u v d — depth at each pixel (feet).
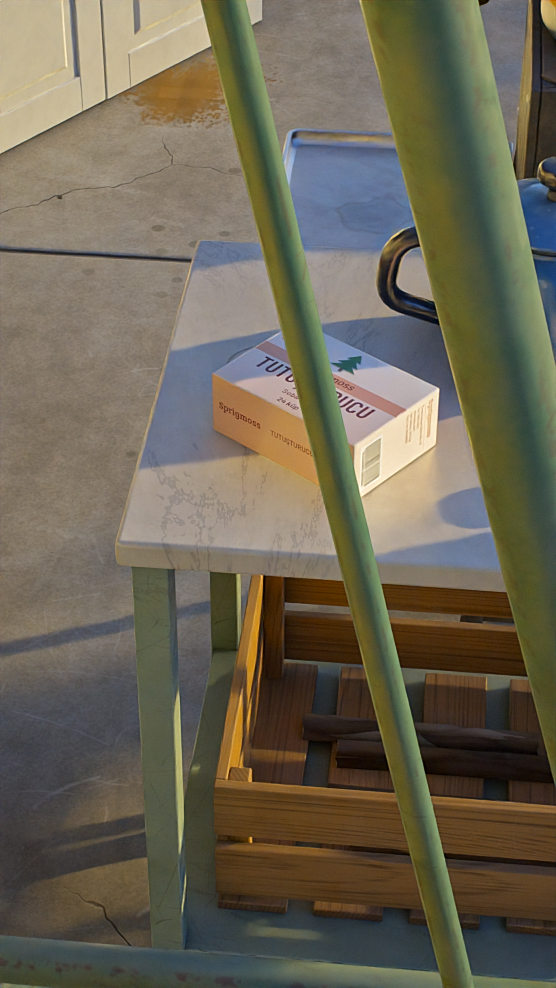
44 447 7.646
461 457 4.170
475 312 2.639
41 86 9.608
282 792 4.561
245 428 4.161
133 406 7.868
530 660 3.039
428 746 5.218
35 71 9.504
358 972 3.609
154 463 4.150
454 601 5.271
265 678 5.447
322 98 10.040
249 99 2.033
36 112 9.622
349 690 5.410
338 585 5.280
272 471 4.128
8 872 5.927
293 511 4.021
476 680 5.443
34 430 7.735
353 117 9.873
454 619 6.850
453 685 5.427
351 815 4.580
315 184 5.928
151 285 8.598
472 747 5.206
